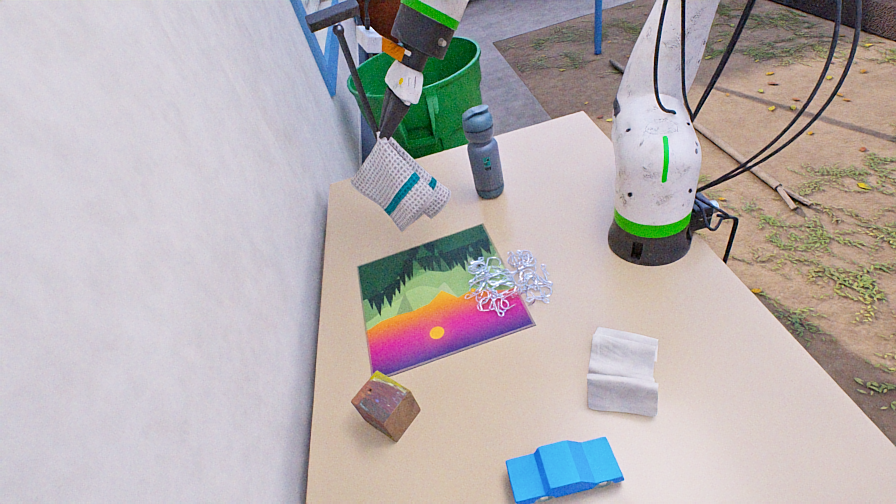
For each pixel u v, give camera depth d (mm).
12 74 428
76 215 456
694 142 708
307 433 833
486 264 927
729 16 3421
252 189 893
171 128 670
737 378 660
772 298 1634
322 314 951
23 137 421
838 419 592
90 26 556
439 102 1827
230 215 774
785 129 678
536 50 3795
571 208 1015
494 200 1101
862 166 2001
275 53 1315
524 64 3642
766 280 1694
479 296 885
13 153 407
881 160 2001
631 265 857
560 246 936
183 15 809
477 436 685
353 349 863
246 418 653
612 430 647
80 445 392
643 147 714
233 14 1061
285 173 1111
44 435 365
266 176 984
